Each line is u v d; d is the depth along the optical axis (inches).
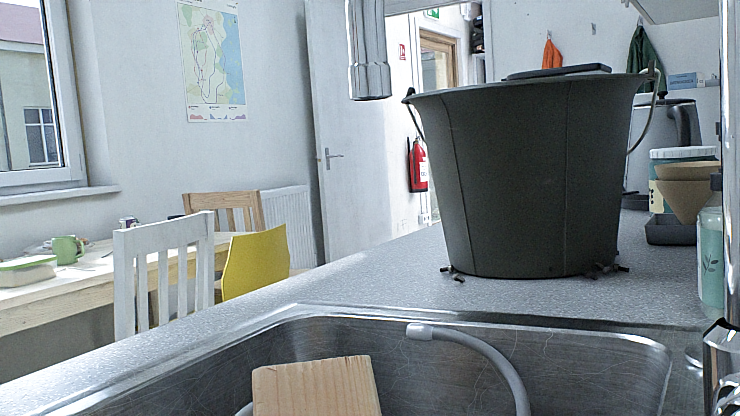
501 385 23.71
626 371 21.50
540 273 30.48
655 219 41.58
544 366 22.89
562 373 22.60
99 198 115.57
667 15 87.99
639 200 51.71
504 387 23.65
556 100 28.53
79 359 23.59
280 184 162.18
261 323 26.21
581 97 28.68
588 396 22.21
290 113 166.40
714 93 75.87
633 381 21.34
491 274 31.42
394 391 25.90
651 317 23.51
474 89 28.50
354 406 17.60
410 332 24.57
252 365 24.77
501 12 175.53
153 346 24.49
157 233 67.51
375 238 191.94
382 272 35.08
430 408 25.16
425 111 32.39
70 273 82.37
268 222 151.51
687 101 50.66
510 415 23.60
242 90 149.98
